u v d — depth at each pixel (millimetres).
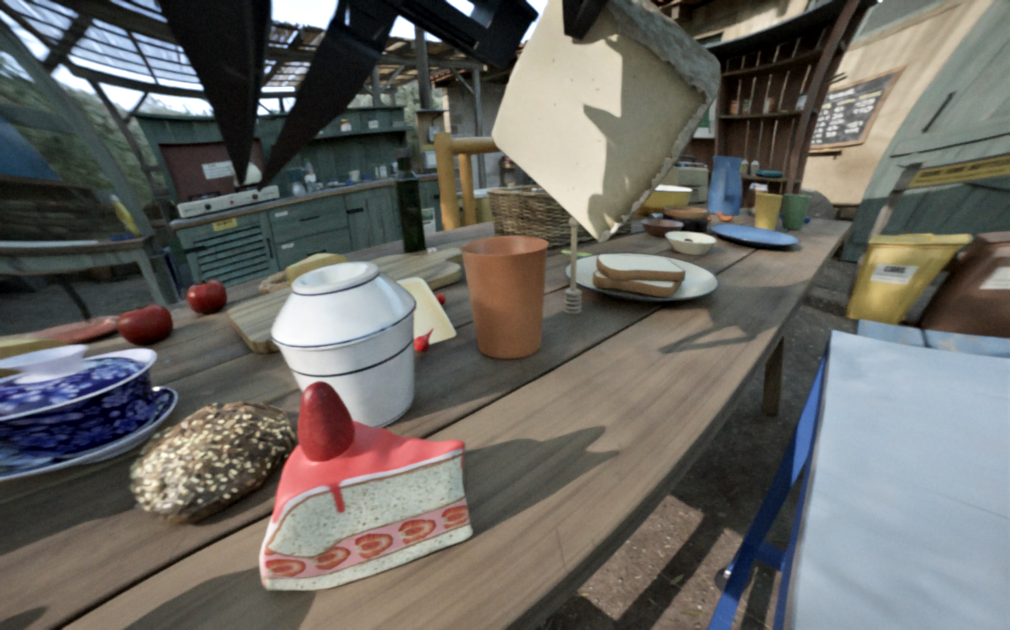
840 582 191
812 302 2395
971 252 1788
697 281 506
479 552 182
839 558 202
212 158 1983
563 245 769
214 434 211
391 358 257
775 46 2170
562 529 191
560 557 176
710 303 459
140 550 178
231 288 681
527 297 332
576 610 792
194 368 378
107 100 4474
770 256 675
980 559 207
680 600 775
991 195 2764
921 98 2772
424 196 2589
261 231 1959
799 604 182
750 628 699
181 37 94
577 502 207
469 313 468
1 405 209
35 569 178
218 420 221
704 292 448
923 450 276
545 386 317
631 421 268
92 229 4771
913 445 281
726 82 2367
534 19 119
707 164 2821
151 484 186
